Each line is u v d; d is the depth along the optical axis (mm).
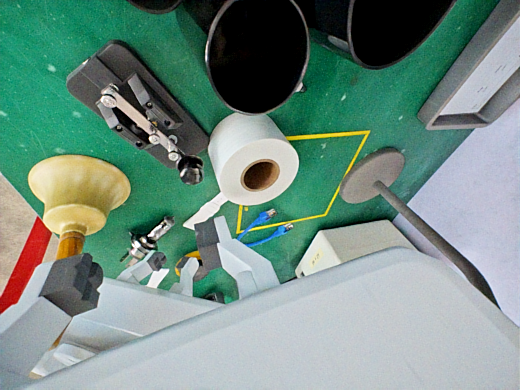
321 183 399
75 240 204
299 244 538
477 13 274
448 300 66
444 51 294
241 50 203
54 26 171
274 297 68
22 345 79
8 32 168
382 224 550
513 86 360
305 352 57
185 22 146
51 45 177
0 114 196
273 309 65
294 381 53
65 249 196
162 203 312
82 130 220
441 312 64
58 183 223
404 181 490
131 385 54
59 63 184
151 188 289
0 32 167
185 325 64
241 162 227
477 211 451
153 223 333
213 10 104
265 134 223
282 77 146
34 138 213
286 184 272
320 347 58
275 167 254
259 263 86
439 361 56
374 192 445
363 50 129
